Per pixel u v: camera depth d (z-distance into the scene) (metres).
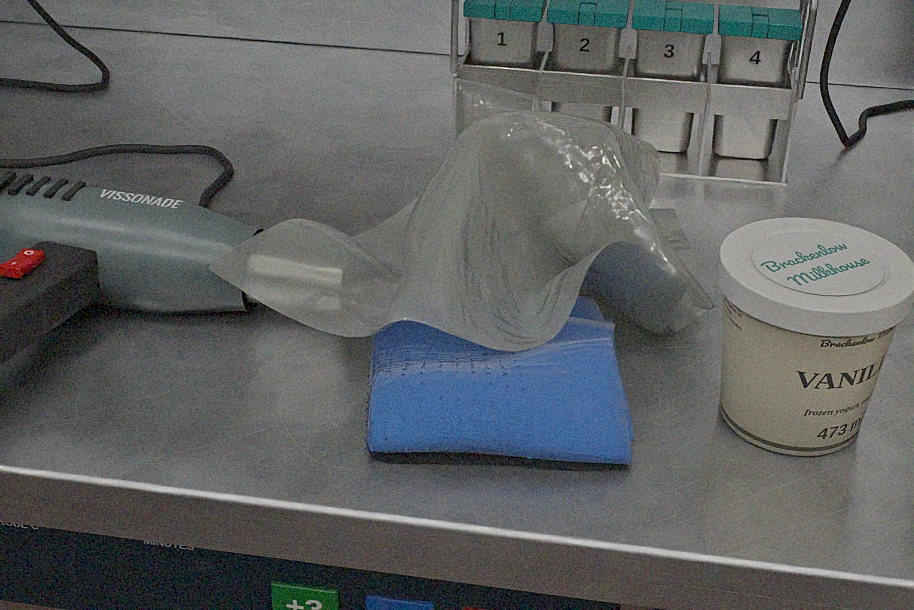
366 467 0.681
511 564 0.648
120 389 0.739
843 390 0.668
